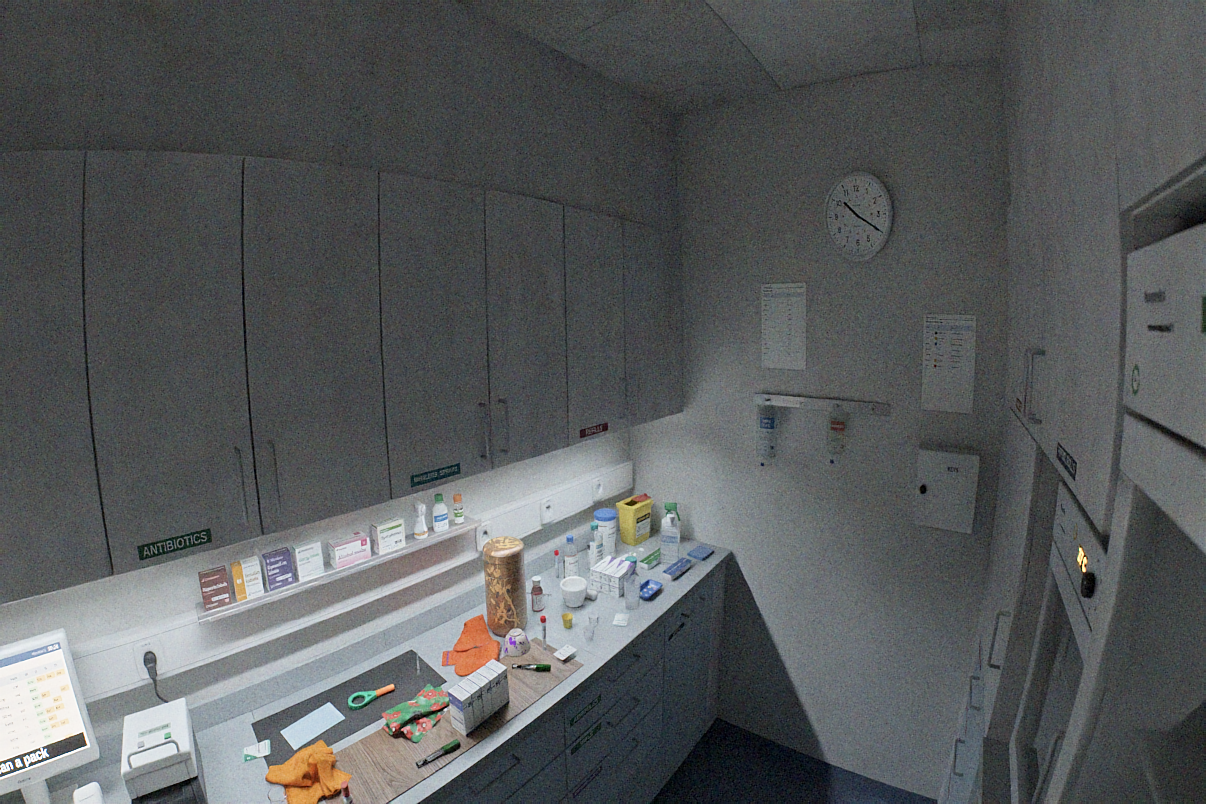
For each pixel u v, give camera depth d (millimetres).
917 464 1685
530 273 1583
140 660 910
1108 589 400
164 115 750
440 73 1282
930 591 1665
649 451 2568
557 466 2219
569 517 2299
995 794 802
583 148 1774
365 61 1104
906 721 1734
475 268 1413
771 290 2044
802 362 1980
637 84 1921
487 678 1287
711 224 2209
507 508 1934
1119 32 316
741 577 2260
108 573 698
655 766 1916
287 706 1232
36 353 580
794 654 2093
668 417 2470
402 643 1608
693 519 2420
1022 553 923
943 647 1628
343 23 1042
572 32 1522
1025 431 1025
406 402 1262
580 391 1804
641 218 2084
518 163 1537
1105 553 512
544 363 1655
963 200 1473
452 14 1290
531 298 1593
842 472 1900
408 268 1242
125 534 730
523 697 1369
